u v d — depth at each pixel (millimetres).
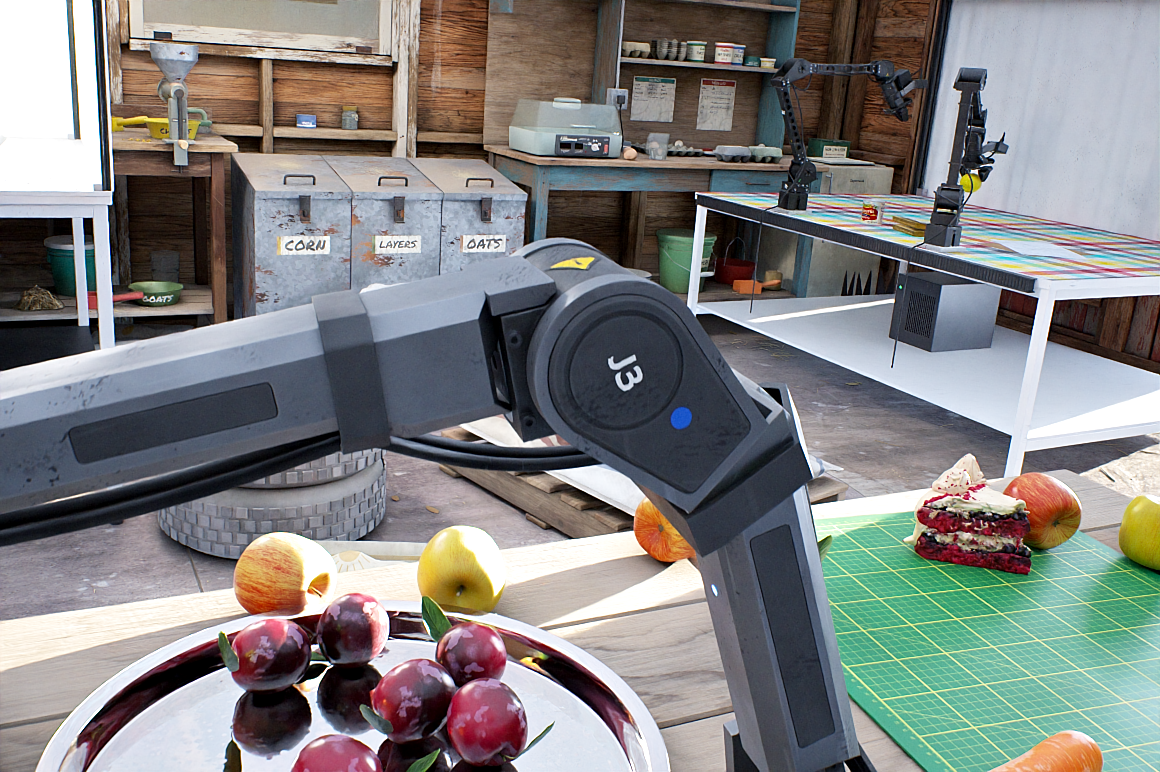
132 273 4630
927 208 4825
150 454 343
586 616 968
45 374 350
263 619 865
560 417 363
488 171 4707
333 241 4190
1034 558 1147
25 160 3061
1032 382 3308
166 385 339
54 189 2585
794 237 5519
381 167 4522
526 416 372
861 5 5728
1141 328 4569
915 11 5511
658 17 5248
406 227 4302
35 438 331
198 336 366
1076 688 902
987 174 3976
